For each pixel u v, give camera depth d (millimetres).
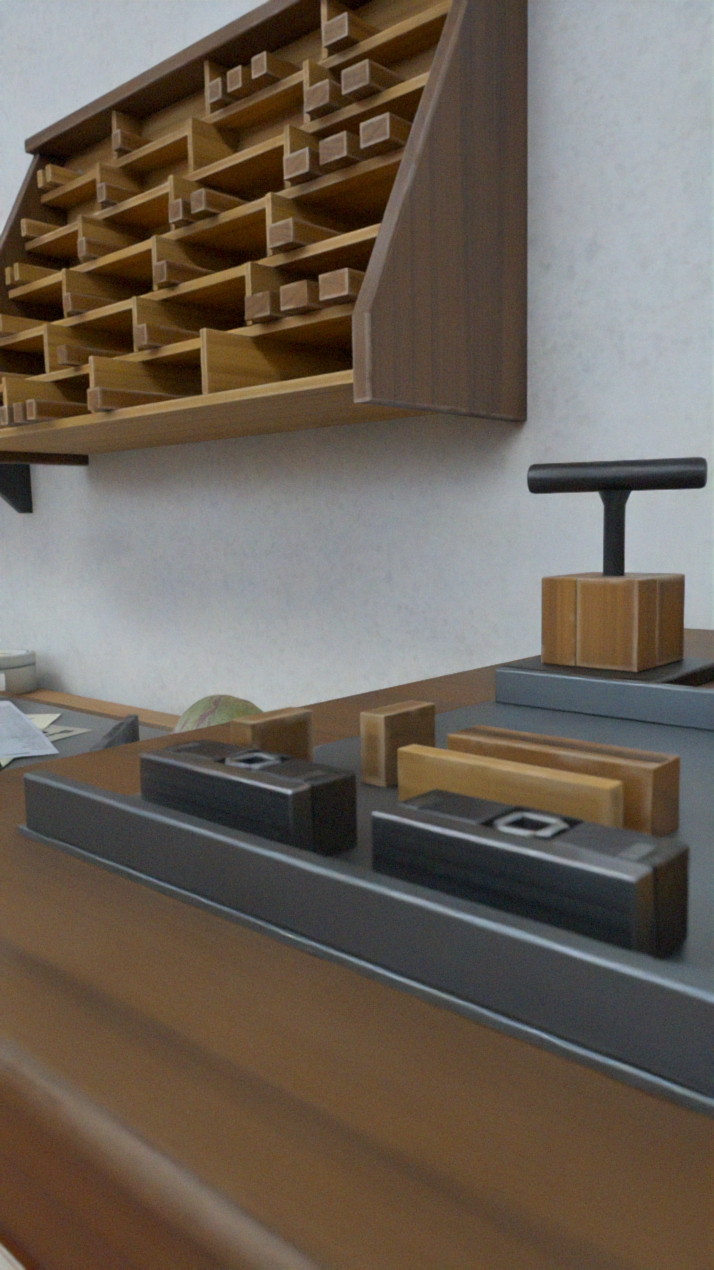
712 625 603
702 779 239
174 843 172
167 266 750
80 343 885
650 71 593
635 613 368
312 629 848
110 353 849
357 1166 101
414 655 772
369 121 619
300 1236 91
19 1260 150
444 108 584
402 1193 97
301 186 688
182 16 881
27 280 940
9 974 146
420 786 208
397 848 162
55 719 876
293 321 649
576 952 117
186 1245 97
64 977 145
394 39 674
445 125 586
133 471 1006
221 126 815
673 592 389
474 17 601
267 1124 108
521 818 162
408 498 759
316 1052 123
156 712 973
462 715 325
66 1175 114
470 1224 92
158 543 990
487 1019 128
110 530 1047
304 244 662
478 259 621
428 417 737
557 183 644
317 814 185
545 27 638
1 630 1239
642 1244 89
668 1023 110
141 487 1000
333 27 690
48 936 159
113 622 1061
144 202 849
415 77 638
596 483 389
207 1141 105
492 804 168
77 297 848
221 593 929
